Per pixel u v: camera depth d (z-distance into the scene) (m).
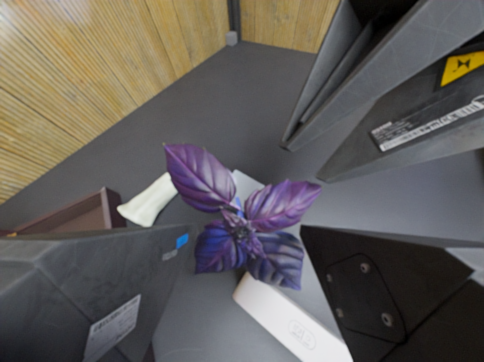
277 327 0.153
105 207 0.255
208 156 0.110
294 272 0.123
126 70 0.393
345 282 0.062
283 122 0.394
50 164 0.346
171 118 0.421
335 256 0.070
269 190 0.107
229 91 0.476
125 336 0.051
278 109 0.422
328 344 0.146
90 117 0.371
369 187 0.292
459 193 0.279
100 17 0.317
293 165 0.325
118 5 0.332
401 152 0.071
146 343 0.062
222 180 0.106
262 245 0.111
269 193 0.105
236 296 0.168
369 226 0.256
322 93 0.072
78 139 0.369
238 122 0.401
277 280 0.122
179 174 0.109
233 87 0.486
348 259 0.061
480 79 0.060
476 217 0.256
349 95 0.056
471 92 0.060
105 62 0.353
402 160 0.074
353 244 0.058
